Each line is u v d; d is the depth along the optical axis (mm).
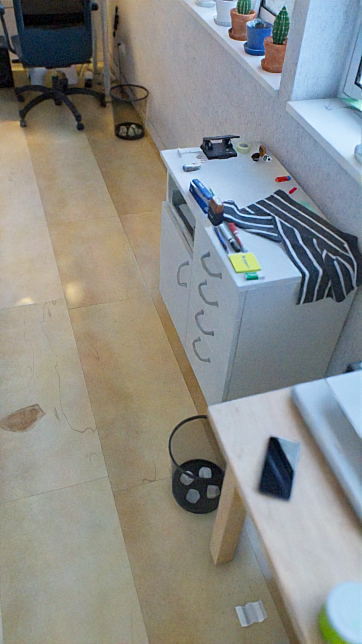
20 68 4455
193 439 1900
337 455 1163
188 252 1987
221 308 1738
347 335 1831
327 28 1763
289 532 1078
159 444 2054
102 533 1802
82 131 3769
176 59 2996
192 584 1706
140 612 1640
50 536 1785
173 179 2138
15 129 3730
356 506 1102
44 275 2689
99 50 4612
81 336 2417
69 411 2134
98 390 2214
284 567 1030
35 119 3852
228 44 2279
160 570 1730
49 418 2105
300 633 959
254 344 1745
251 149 2100
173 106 3201
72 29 3400
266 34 2143
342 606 913
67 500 1876
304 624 962
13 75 4364
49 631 1590
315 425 1216
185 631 1612
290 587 1005
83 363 2309
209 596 1684
